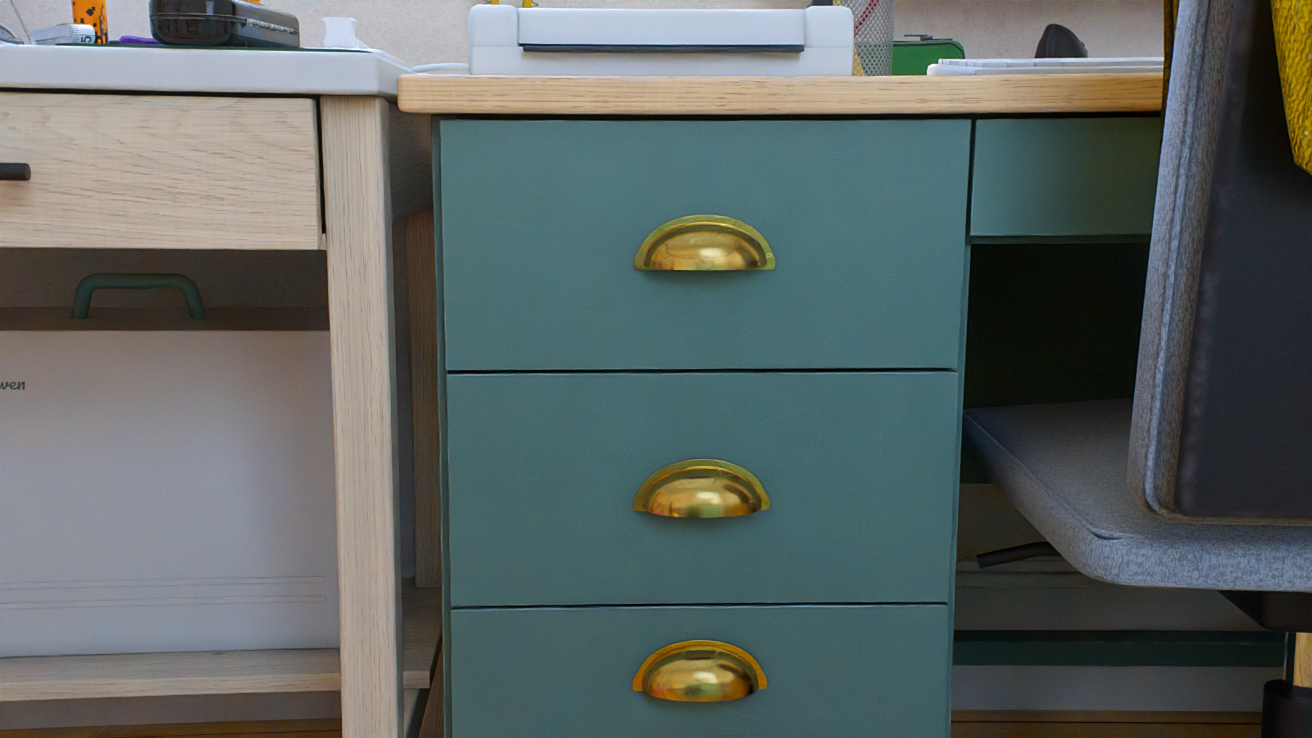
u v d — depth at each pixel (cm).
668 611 103.2
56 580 136.0
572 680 103.9
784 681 104.6
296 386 133.5
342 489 104.2
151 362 132.6
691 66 115.0
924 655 104.7
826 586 103.4
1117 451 104.7
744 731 105.2
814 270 99.1
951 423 101.5
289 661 135.2
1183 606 170.3
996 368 159.8
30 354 132.0
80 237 98.5
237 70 95.8
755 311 99.4
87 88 95.9
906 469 102.0
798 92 95.6
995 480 111.0
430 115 104.2
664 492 99.7
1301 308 78.4
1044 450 107.7
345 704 107.2
